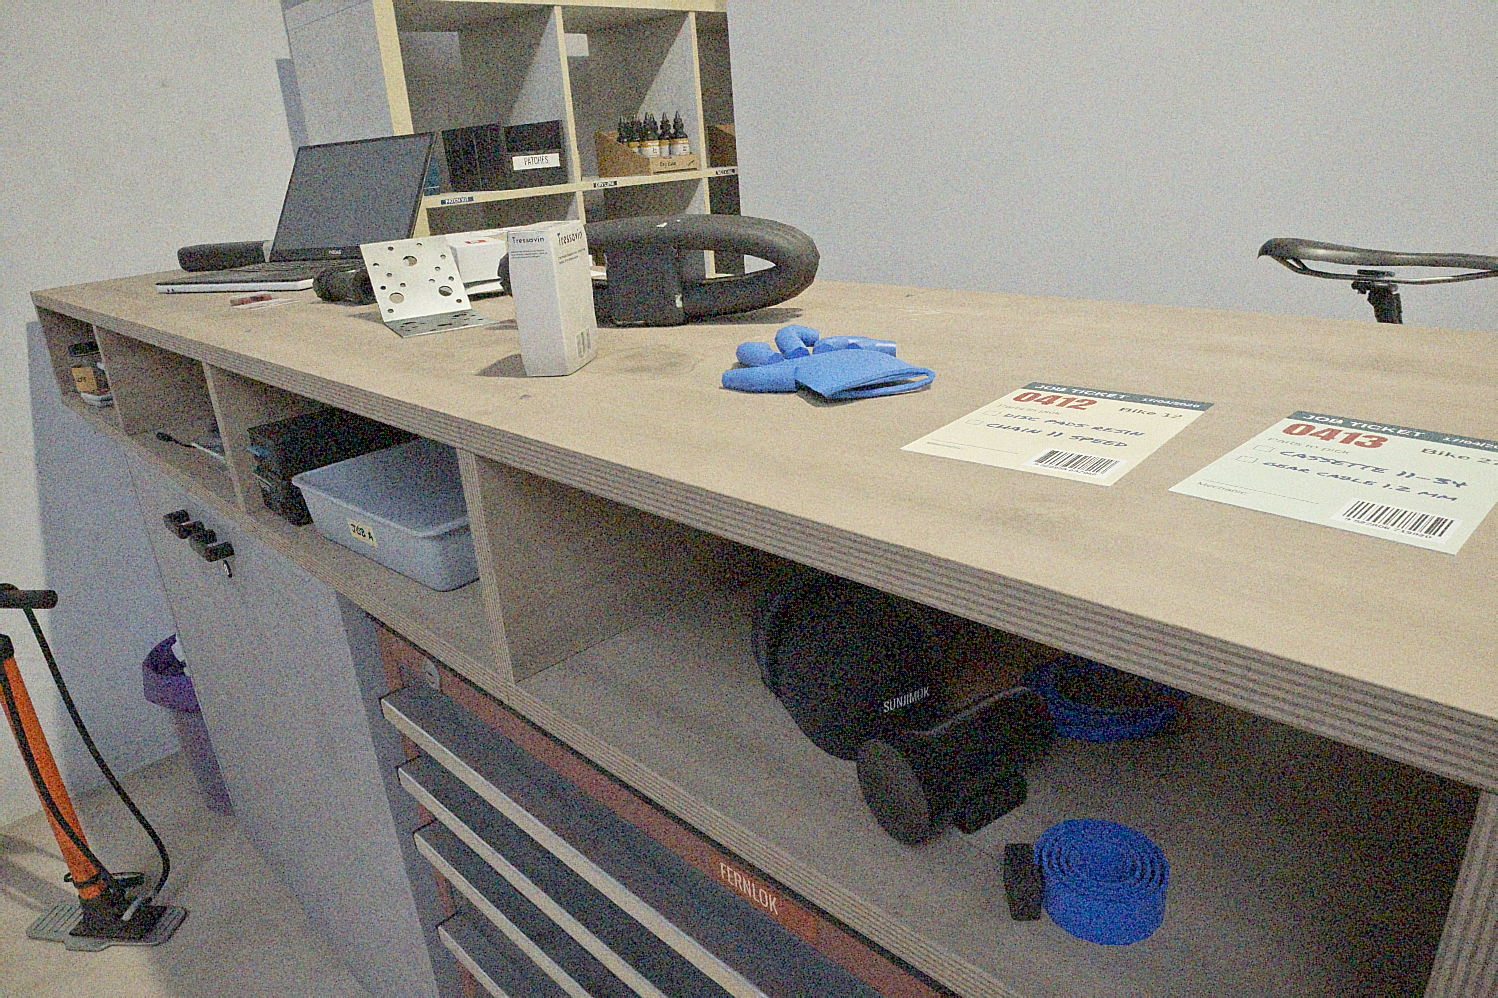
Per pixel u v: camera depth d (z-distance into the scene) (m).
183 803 1.870
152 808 1.859
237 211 1.940
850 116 1.905
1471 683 0.249
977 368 0.615
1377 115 1.287
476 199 1.798
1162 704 0.545
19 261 1.691
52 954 1.501
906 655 0.532
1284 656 0.271
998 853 0.467
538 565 0.644
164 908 1.573
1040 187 1.670
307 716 1.098
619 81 2.281
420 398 0.642
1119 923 0.403
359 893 1.184
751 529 0.422
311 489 0.881
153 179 1.819
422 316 0.972
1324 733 0.268
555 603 0.661
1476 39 1.182
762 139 2.083
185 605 1.442
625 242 0.804
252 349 0.880
